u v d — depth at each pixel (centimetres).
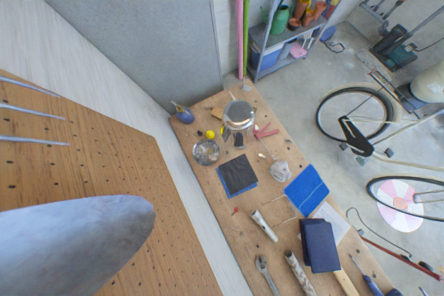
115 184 16.9
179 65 50.8
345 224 53.3
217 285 26.7
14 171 9.3
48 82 17.0
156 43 40.1
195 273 22.4
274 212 54.6
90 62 28.3
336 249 46.5
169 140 51.6
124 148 22.1
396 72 171.5
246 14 112.8
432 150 153.3
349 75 181.7
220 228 54.2
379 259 124.6
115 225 11.3
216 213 54.5
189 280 20.2
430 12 140.7
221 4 105.2
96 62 30.6
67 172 12.5
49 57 19.0
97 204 10.1
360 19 196.7
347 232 52.5
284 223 53.5
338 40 199.3
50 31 21.6
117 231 11.2
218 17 113.0
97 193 14.2
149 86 52.0
